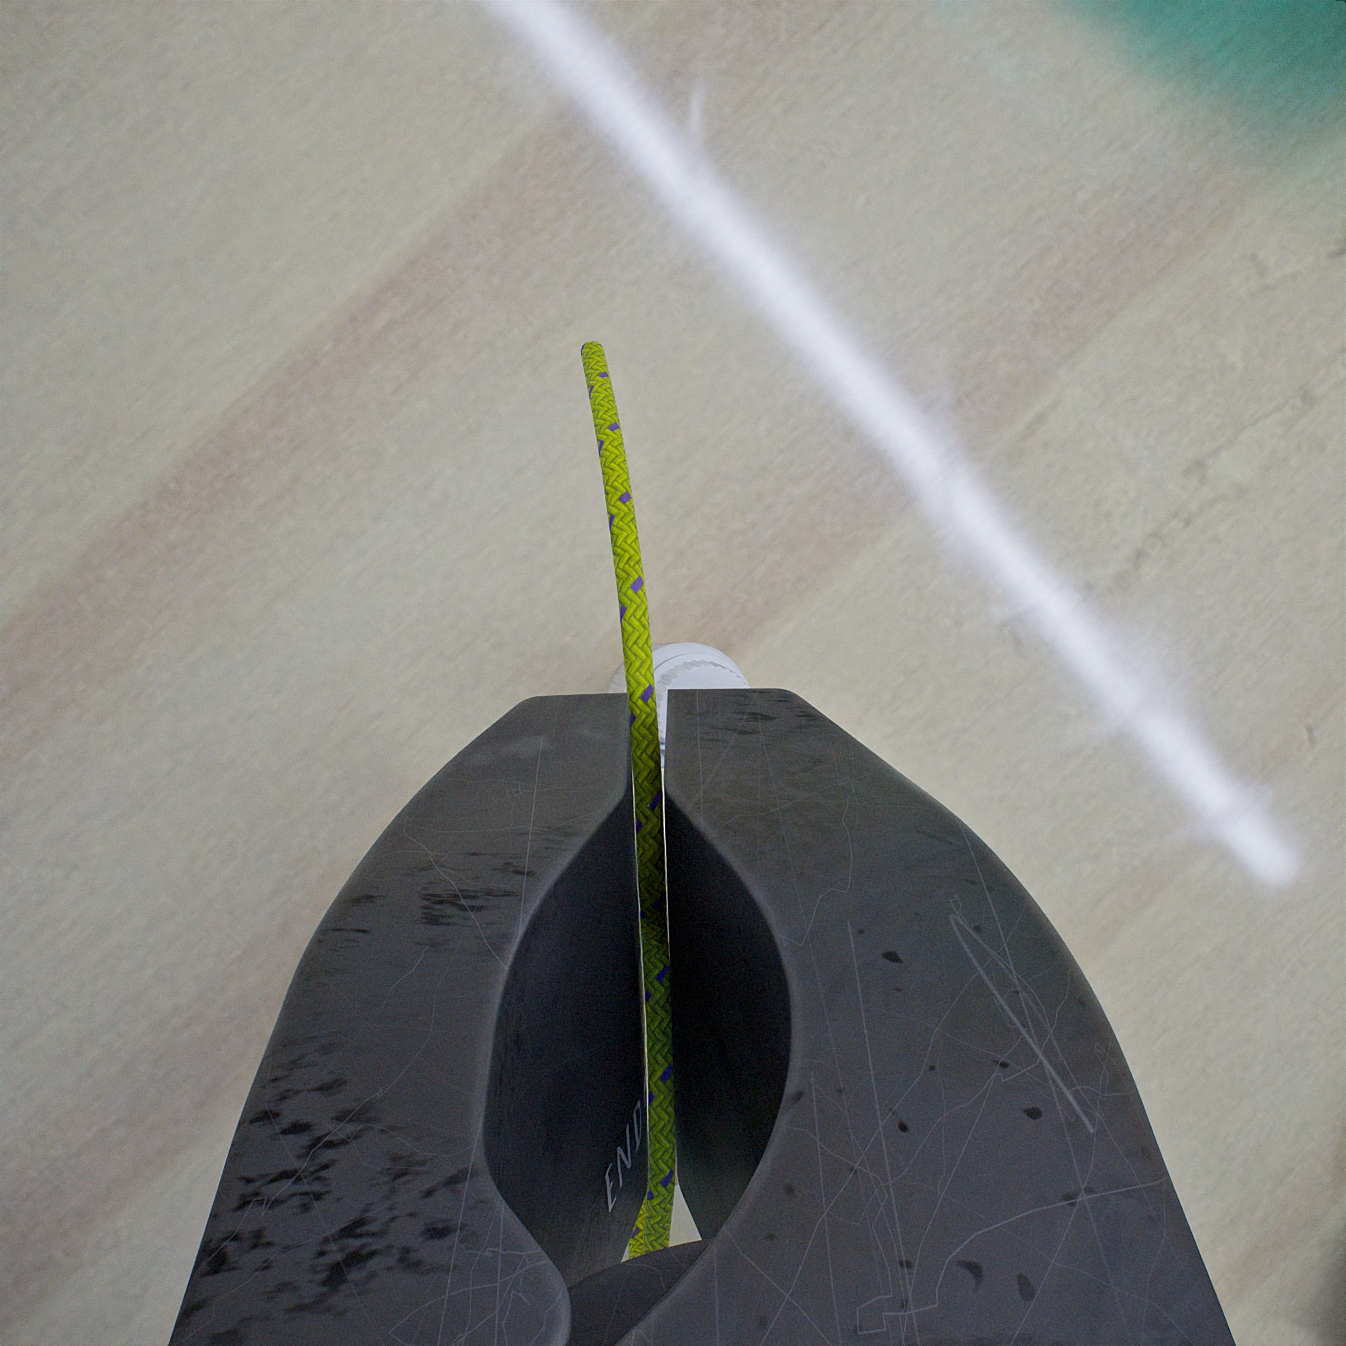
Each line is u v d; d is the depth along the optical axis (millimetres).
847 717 234
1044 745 240
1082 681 241
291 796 217
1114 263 242
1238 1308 247
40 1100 211
